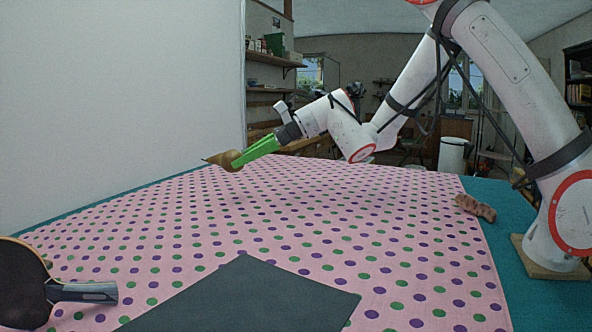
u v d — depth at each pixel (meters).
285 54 2.494
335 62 4.479
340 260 0.436
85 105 0.608
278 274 0.397
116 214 0.598
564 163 0.198
